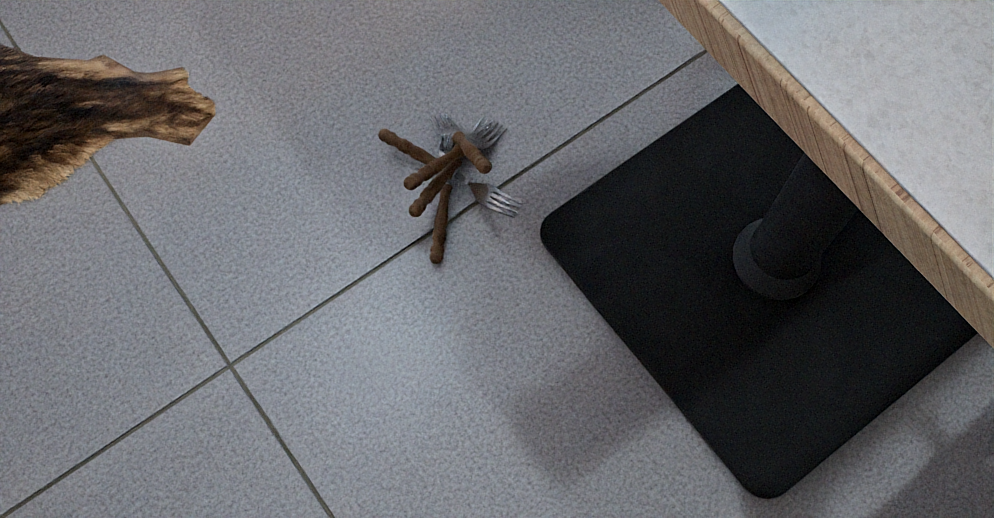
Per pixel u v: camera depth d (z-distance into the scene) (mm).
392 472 1097
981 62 423
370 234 1199
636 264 1174
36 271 1174
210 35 1296
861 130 410
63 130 1232
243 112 1256
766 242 1100
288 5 1315
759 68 426
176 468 1094
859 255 1184
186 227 1198
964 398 1140
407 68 1284
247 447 1104
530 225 1207
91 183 1216
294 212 1208
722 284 1167
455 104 1266
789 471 1090
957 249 393
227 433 1109
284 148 1239
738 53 432
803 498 1095
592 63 1292
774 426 1107
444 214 1190
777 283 1143
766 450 1097
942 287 408
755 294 1163
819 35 427
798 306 1159
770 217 1076
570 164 1238
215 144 1239
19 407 1115
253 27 1302
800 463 1093
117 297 1164
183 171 1225
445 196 1203
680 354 1135
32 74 1263
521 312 1167
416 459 1102
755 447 1098
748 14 430
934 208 398
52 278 1171
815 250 1066
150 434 1107
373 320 1160
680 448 1112
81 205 1206
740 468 1090
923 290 1169
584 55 1296
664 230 1191
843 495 1097
